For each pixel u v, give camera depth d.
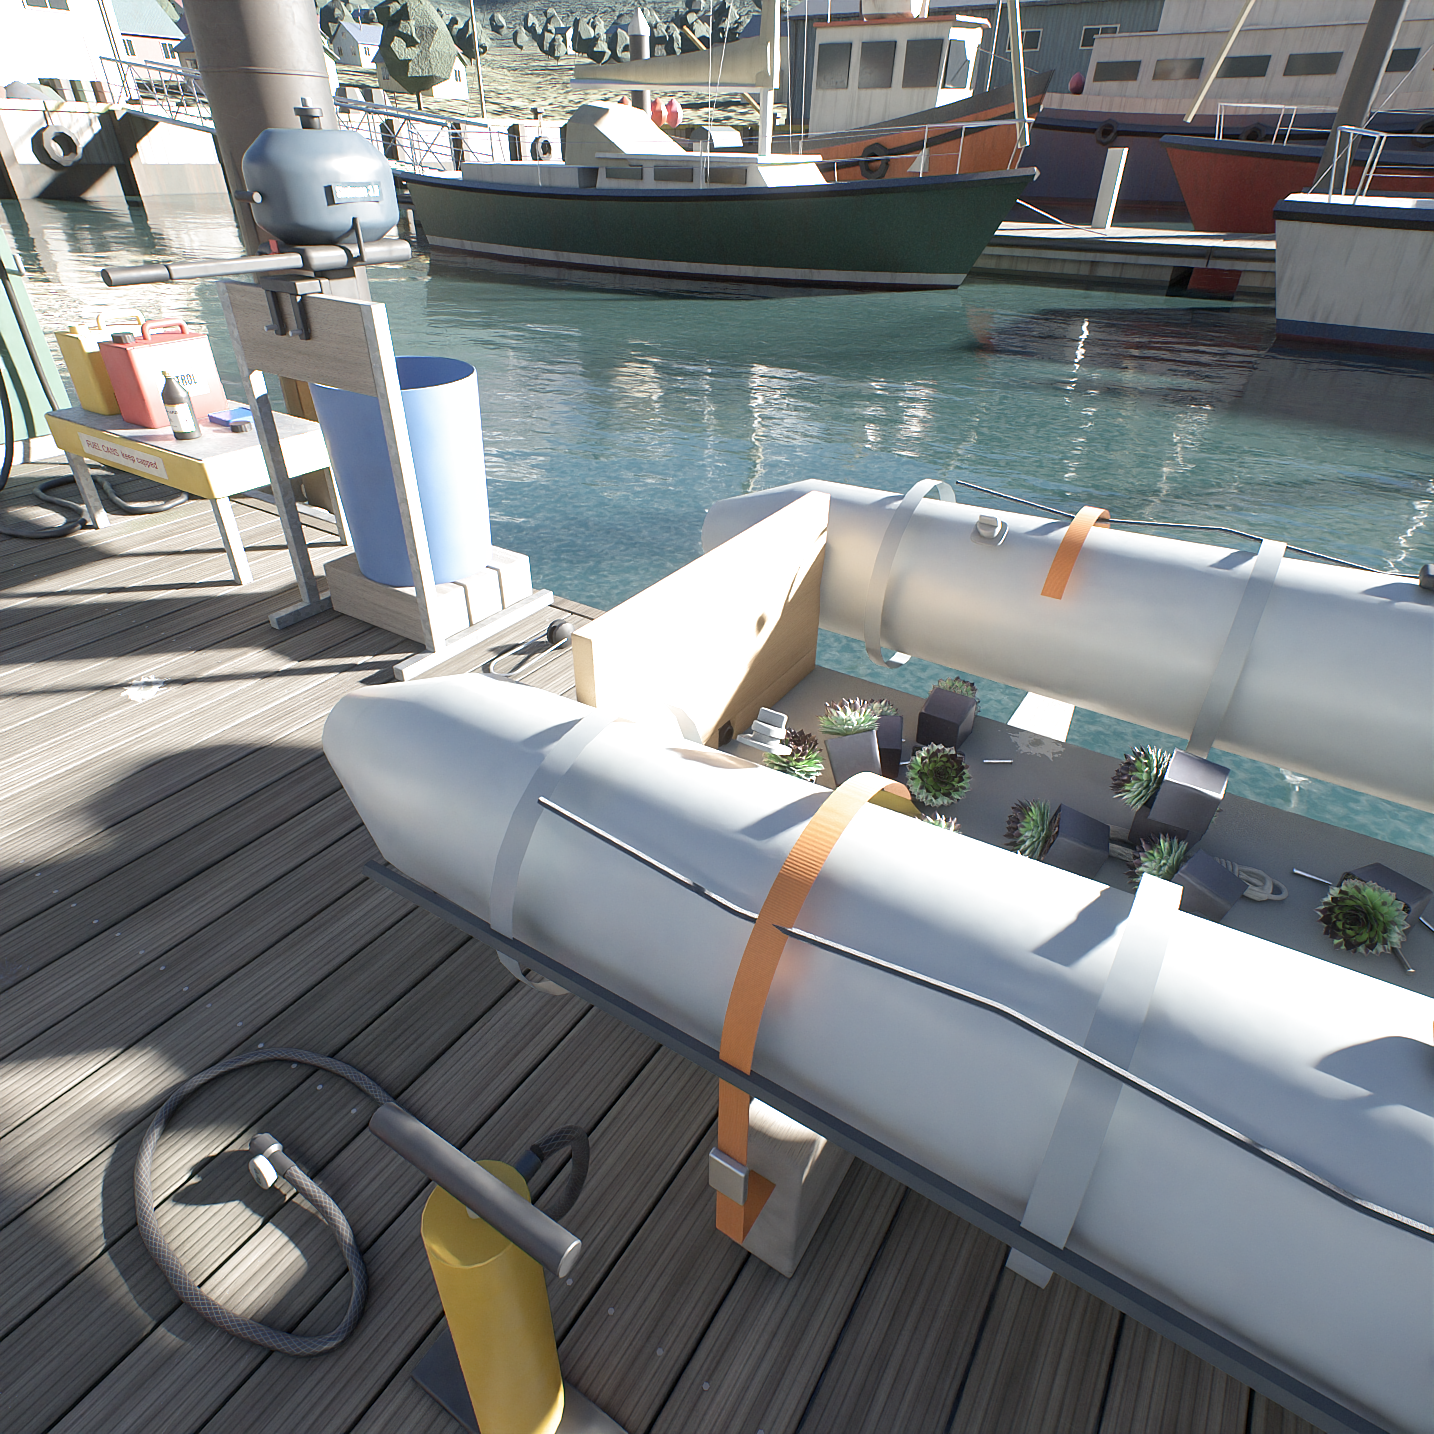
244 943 1.692
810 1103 0.855
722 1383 1.110
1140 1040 0.748
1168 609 1.537
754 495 2.020
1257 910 1.380
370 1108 1.410
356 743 1.244
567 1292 1.192
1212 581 1.529
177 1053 1.493
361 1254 1.218
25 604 2.868
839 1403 1.094
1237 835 1.527
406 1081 1.450
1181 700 1.558
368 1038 1.518
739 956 0.904
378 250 2.257
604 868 0.992
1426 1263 0.639
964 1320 1.171
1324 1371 0.678
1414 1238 0.645
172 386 2.868
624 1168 1.332
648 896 0.960
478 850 1.083
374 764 1.180
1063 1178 0.729
